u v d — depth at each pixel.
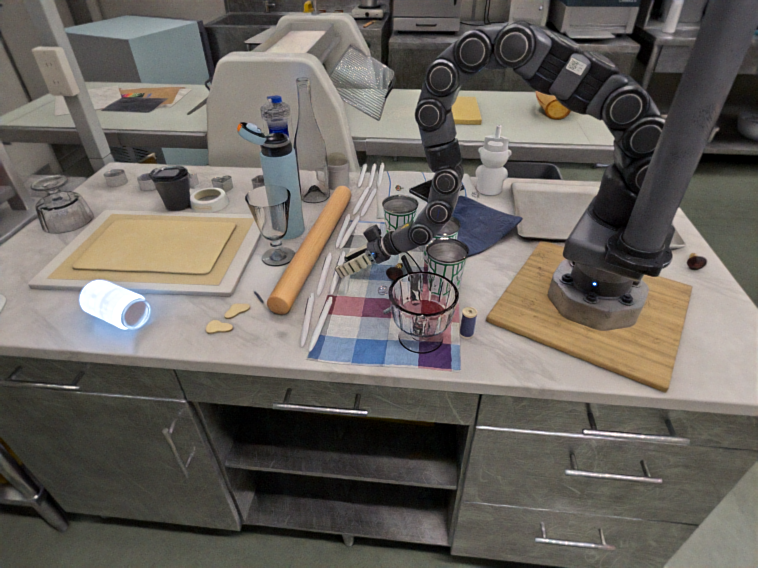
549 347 0.820
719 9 0.494
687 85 0.544
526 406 0.831
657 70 2.831
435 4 2.933
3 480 1.314
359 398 0.852
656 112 0.650
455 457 1.132
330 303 0.902
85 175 3.312
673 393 0.741
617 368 0.765
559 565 1.201
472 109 1.633
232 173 1.370
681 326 0.839
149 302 0.924
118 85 1.963
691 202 2.934
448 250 0.930
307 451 1.148
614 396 0.747
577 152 1.436
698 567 1.322
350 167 1.463
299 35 1.696
